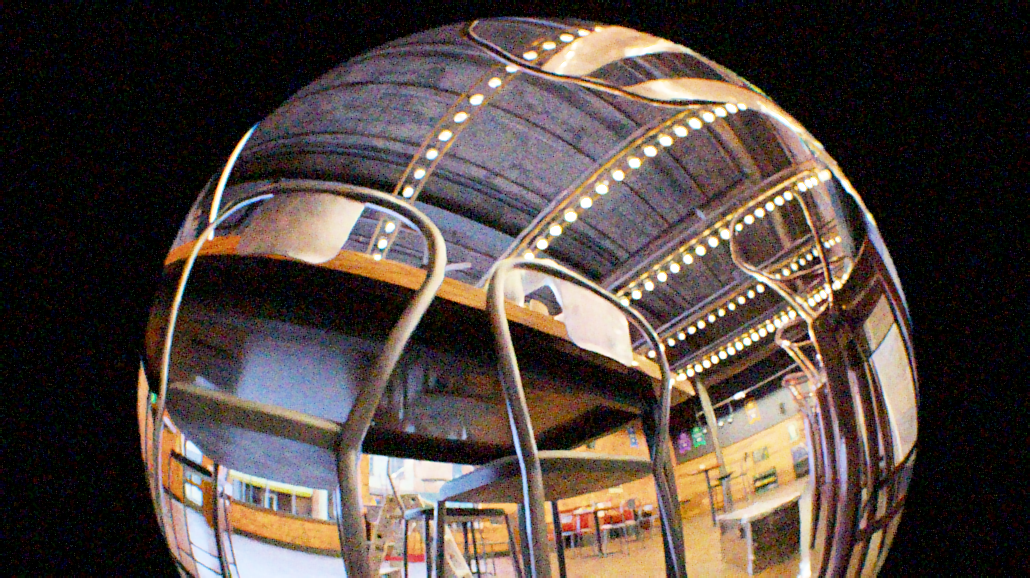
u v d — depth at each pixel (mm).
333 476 387
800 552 935
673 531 553
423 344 502
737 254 538
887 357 445
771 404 10098
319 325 392
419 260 5554
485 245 5546
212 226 138
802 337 8846
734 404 11672
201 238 119
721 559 1720
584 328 557
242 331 385
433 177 3816
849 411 257
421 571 3804
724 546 1668
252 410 210
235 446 246
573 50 100
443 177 3937
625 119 2884
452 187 4172
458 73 1867
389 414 830
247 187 1812
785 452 9153
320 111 1456
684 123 1908
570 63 147
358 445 286
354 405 292
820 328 324
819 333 329
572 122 3093
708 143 2961
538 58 1122
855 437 237
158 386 281
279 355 492
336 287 383
